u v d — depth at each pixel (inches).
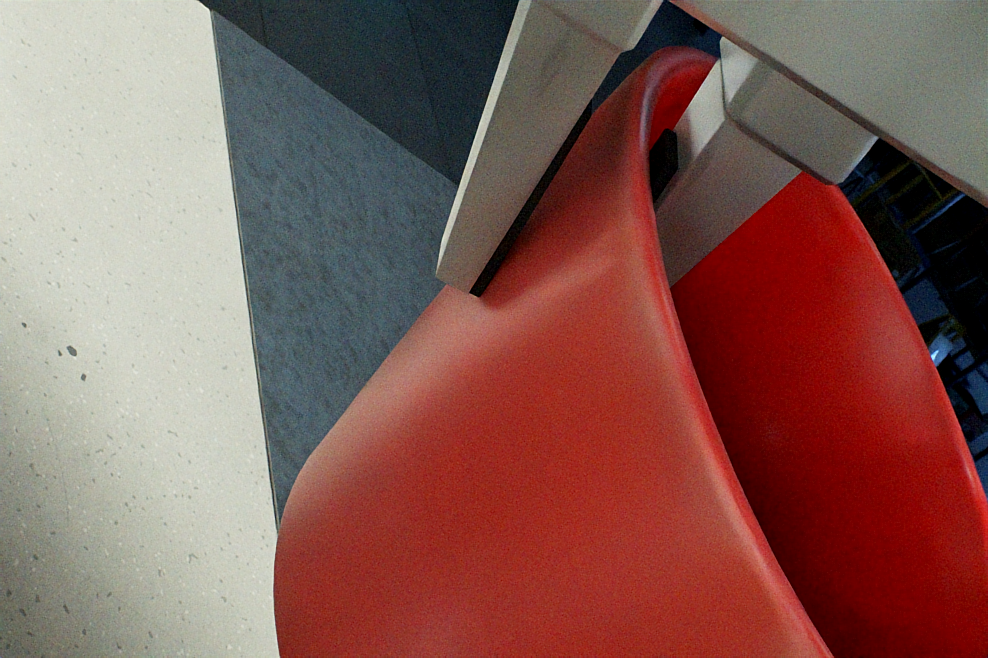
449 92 132.01
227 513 11.82
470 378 6.17
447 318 6.69
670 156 5.79
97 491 10.59
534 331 5.79
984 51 4.18
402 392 6.81
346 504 6.99
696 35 292.93
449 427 6.23
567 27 5.23
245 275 14.23
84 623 9.75
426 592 6.28
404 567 6.42
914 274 278.67
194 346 12.73
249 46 17.21
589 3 5.07
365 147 18.66
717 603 5.08
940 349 221.32
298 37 107.60
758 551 4.93
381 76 118.62
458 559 6.08
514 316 5.97
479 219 6.03
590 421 5.40
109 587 10.15
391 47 124.72
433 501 6.25
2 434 10.05
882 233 184.62
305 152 16.96
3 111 12.14
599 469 5.36
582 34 5.24
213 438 12.22
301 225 15.84
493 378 5.99
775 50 4.25
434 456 6.30
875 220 186.16
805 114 5.30
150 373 11.94
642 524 5.22
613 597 5.41
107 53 14.18
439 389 6.41
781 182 5.63
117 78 14.09
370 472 6.83
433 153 119.46
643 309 5.22
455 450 6.15
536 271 5.93
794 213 8.25
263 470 12.61
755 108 5.30
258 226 14.96
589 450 5.40
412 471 6.44
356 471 7.00
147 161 13.73
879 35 4.18
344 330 15.38
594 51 5.29
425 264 18.29
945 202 358.35
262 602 11.58
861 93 4.33
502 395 5.90
